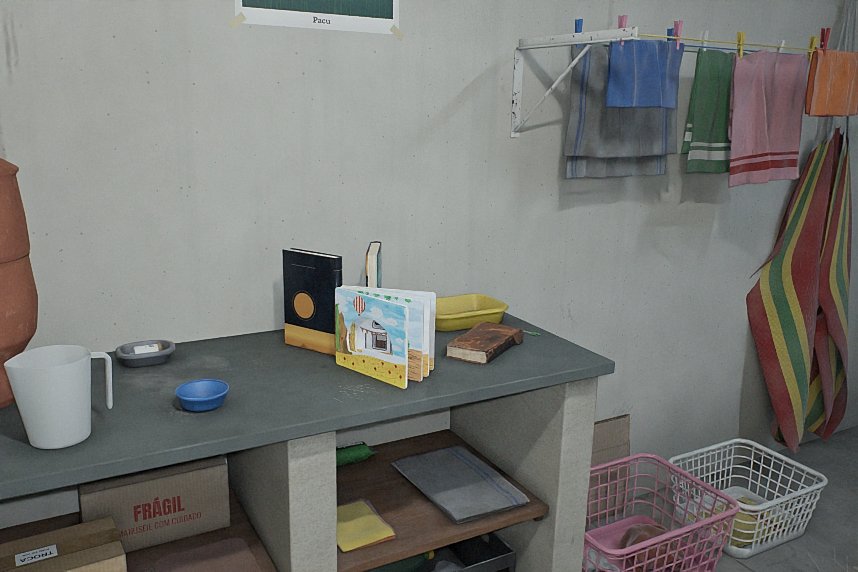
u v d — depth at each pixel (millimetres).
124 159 1620
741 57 2085
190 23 1622
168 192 1681
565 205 2262
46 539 1440
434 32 1914
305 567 1468
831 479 2915
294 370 1606
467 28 1958
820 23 2648
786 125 2232
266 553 1598
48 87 1517
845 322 2854
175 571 1526
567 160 2047
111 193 1623
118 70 1574
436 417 2206
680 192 2496
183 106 1654
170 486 1601
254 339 1805
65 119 1546
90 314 1659
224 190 1742
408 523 1725
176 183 1685
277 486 1483
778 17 2534
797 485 2862
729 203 2630
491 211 2132
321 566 1487
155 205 1674
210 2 1632
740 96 2111
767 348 2798
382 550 1619
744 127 2170
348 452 1976
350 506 1778
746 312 2822
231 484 1877
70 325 1644
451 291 2128
